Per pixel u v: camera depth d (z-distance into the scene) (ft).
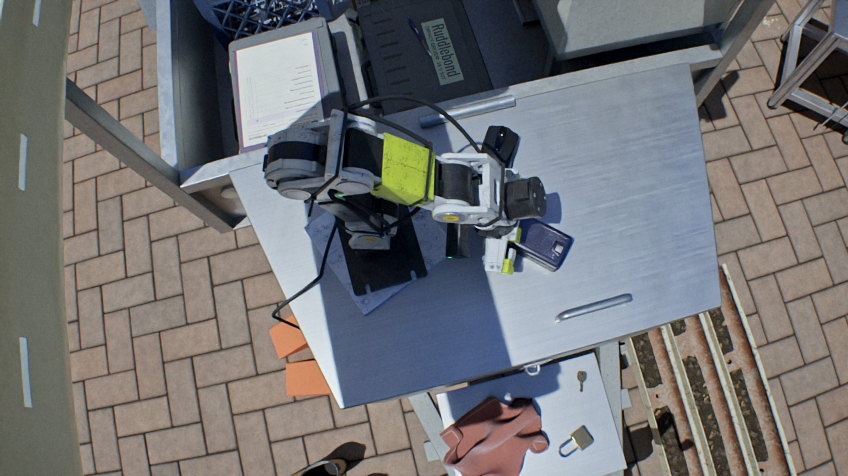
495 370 2.973
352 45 5.115
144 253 6.521
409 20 4.692
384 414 5.852
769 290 5.992
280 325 6.046
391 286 3.086
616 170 3.263
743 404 5.506
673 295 3.032
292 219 3.279
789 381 5.683
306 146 2.072
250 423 5.880
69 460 0.708
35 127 0.813
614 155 3.291
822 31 6.453
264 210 3.305
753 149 6.507
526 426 4.235
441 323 3.059
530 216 2.465
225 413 5.924
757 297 5.978
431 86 4.516
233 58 4.721
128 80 7.285
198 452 5.807
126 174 6.848
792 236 6.157
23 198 0.752
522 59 4.976
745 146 6.518
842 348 5.737
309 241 3.234
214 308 6.283
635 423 5.688
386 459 5.710
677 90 3.400
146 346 6.185
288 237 3.248
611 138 3.324
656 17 3.542
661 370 5.659
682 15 3.577
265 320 6.205
